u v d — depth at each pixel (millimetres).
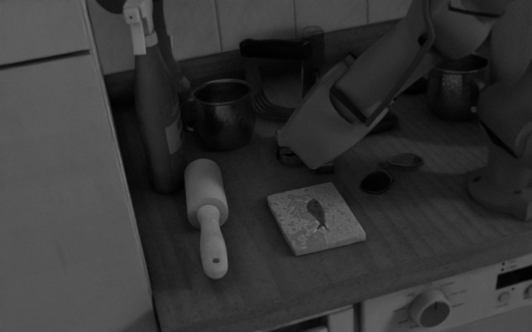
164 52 1009
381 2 1240
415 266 732
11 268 631
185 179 863
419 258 733
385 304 827
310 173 913
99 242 645
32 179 591
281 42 997
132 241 655
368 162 924
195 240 802
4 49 527
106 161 603
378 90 733
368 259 740
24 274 638
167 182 885
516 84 761
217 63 1192
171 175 882
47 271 644
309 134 761
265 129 1043
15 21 519
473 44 681
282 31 1211
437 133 979
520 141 730
